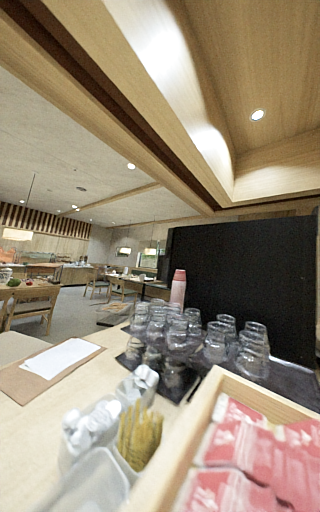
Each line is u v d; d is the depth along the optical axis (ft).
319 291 3.795
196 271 2.857
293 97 3.015
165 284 14.451
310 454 0.602
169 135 2.286
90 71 1.810
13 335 2.908
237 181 4.507
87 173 7.412
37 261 14.874
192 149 2.530
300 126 3.605
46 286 7.178
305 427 0.706
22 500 0.792
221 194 4.049
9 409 1.237
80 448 0.883
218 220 12.604
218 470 0.546
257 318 2.170
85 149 5.738
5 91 3.851
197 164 2.903
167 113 1.948
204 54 2.497
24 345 2.628
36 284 7.317
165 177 3.439
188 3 2.018
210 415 0.802
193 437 0.632
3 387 1.417
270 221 2.300
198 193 4.427
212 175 3.221
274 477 0.504
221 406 0.864
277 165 3.960
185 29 2.069
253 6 2.002
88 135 5.057
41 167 7.199
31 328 6.586
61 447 1.021
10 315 5.365
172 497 0.508
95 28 1.268
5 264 11.774
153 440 0.964
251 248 2.383
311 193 3.639
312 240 1.981
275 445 0.596
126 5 1.298
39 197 11.218
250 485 0.487
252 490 0.472
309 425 0.704
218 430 0.709
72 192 9.839
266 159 4.146
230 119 3.567
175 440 0.715
